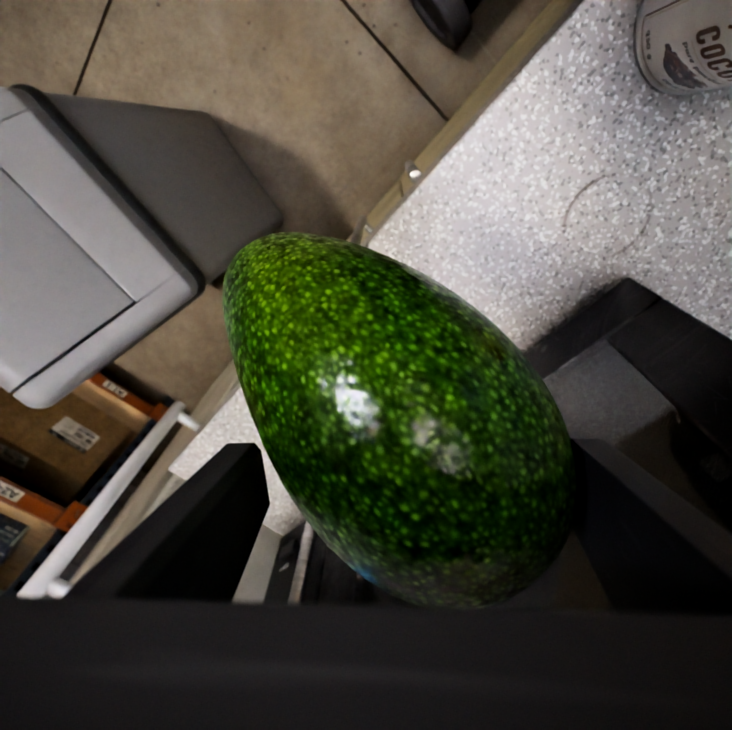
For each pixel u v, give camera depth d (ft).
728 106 0.863
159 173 2.340
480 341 0.258
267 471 1.569
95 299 1.842
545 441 0.243
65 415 4.481
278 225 3.727
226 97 3.424
